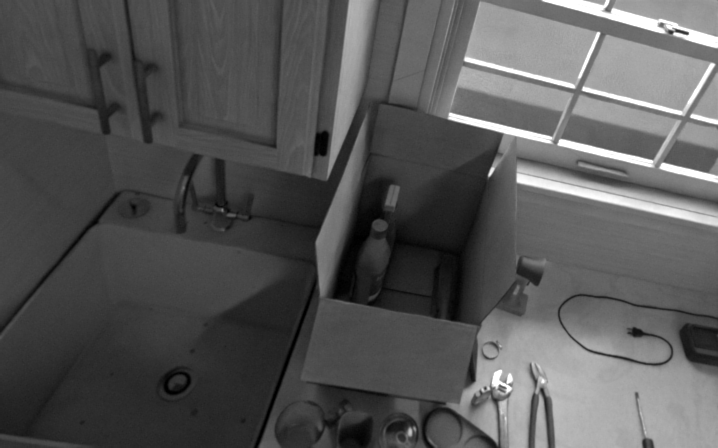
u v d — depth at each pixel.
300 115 0.861
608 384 1.319
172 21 0.775
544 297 1.471
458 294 1.367
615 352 1.396
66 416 1.264
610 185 1.443
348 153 1.356
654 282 1.627
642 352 1.419
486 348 1.306
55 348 1.265
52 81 0.832
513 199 1.092
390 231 1.302
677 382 1.376
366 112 1.165
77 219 1.305
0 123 0.993
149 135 0.844
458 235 1.448
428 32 1.134
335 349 0.963
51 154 1.154
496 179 1.261
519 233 1.517
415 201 1.379
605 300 1.521
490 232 1.152
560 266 1.574
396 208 1.277
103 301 1.428
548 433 1.179
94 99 0.861
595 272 1.593
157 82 0.829
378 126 1.243
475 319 1.055
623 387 1.324
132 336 1.439
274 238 1.442
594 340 1.407
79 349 1.361
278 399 1.092
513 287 1.366
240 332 1.525
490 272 1.054
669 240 1.522
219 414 1.352
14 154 1.047
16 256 1.122
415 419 1.134
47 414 1.257
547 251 1.559
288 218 1.498
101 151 1.337
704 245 1.532
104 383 1.337
